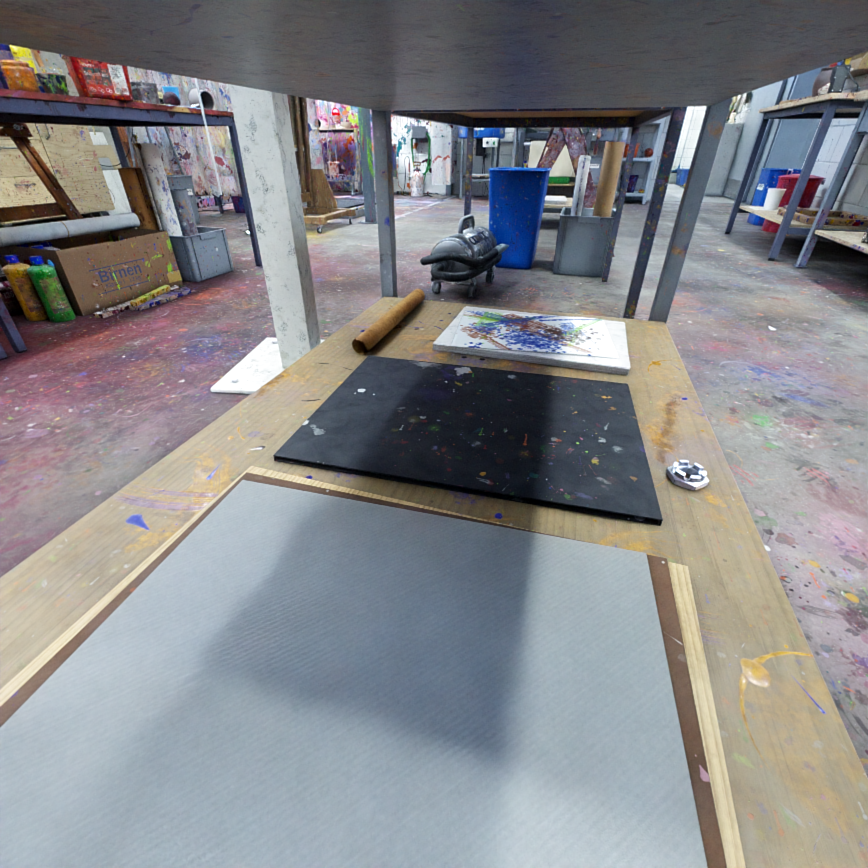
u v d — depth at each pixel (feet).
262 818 0.956
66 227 6.303
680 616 1.404
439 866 0.894
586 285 7.540
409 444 2.211
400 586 1.462
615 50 1.346
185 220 7.640
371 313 4.054
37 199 10.931
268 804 0.976
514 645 1.291
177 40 1.257
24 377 4.444
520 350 3.202
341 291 7.140
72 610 1.454
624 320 3.931
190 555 1.567
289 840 0.926
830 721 1.185
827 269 8.651
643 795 0.994
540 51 1.368
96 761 1.042
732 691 1.249
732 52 1.363
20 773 1.022
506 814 0.964
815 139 8.151
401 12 0.980
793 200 8.654
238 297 6.824
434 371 2.931
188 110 6.506
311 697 1.166
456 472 2.023
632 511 1.813
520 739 1.086
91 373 4.531
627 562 1.552
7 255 5.520
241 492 1.853
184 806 0.972
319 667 1.233
